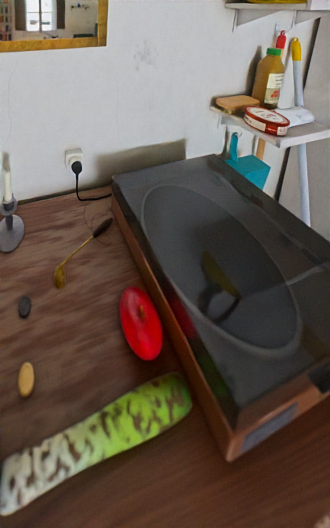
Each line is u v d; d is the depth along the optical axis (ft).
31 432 0.938
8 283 1.437
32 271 1.500
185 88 2.309
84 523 0.773
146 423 0.916
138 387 1.010
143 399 0.965
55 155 2.061
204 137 2.520
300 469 0.861
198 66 2.298
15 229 1.736
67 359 1.129
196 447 0.904
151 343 1.086
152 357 1.074
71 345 1.175
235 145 2.496
